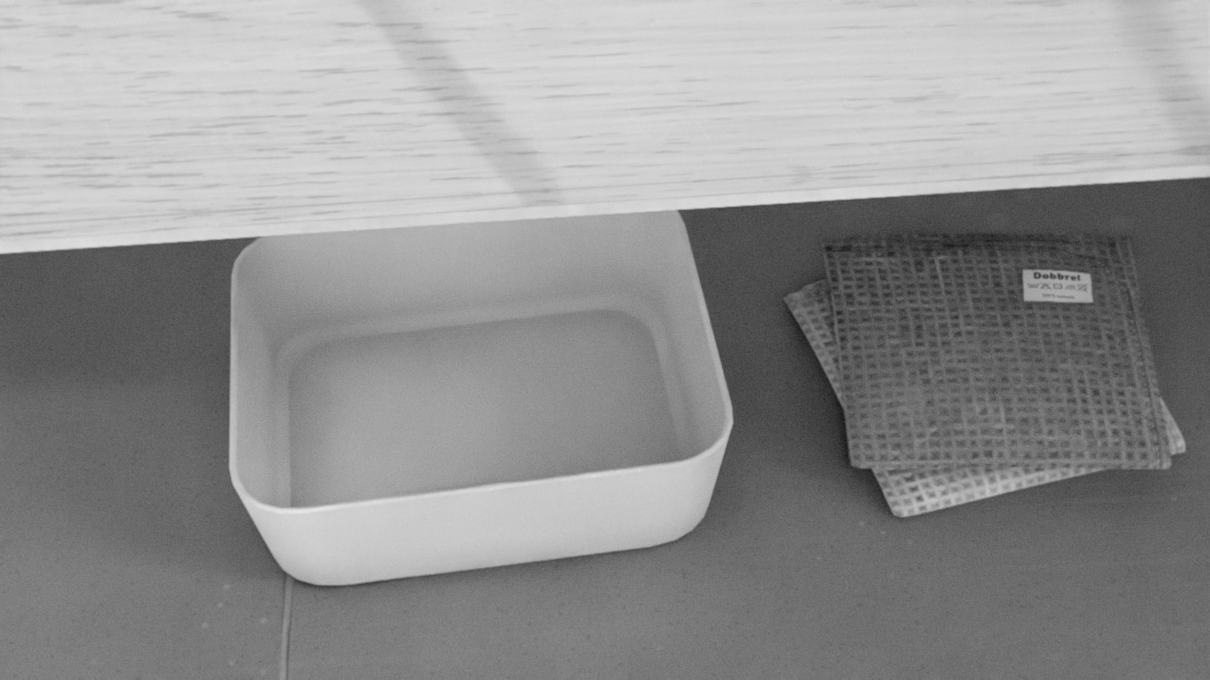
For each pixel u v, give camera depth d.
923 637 0.753
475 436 0.834
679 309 0.844
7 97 0.405
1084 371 0.817
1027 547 0.785
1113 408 0.803
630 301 0.892
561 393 0.852
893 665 0.743
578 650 0.752
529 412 0.844
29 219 0.433
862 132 0.431
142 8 0.390
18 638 0.763
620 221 0.865
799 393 0.854
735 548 0.789
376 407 0.848
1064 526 0.793
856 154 0.437
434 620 0.765
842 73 0.418
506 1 0.396
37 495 0.819
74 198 0.429
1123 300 0.853
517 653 0.752
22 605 0.775
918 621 0.759
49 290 0.916
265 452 0.804
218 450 0.836
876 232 0.933
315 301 0.871
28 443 0.842
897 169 0.441
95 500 0.816
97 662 0.753
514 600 0.771
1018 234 0.897
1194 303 0.891
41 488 0.822
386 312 0.882
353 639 0.759
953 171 0.443
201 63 0.402
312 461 0.825
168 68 0.402
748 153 0.434
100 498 0.817
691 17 0.402
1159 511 0.798
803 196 0.473
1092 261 0.874
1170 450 0.814
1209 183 0.955
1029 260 0.872
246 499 0.726
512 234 0.862
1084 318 0.841
